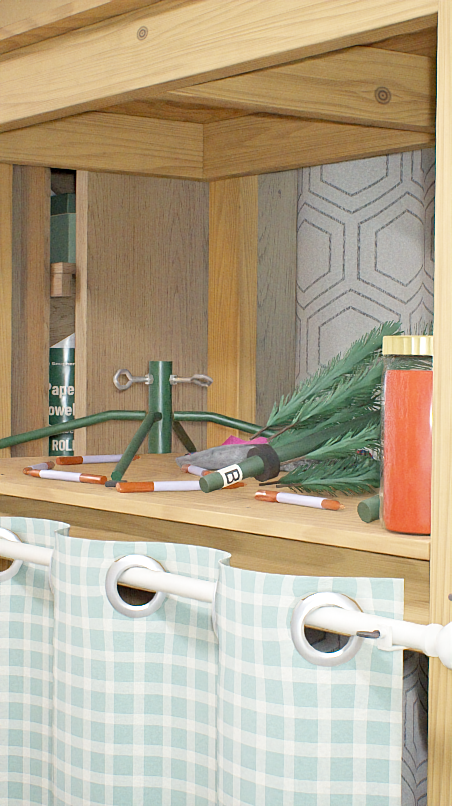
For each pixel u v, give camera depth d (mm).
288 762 1311
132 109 2438
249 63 1592
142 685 1544
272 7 1543
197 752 1516
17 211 2732
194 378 2136
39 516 1934
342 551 1462
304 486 1727
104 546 1549
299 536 1452
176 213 2641
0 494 2017
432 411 1307
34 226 2683
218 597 1385
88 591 1560
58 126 2417
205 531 1643
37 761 1770
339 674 1301
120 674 1545
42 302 2662
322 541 1425
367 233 2480
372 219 2478
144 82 1733
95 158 2457
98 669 1554
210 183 2627
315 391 1789
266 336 2758
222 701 1380
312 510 1588
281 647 1312
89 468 2194
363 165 2479
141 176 2599
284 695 1312
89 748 1563
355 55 1927
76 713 1578
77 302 2642
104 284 2564
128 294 2591
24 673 1779
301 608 1300
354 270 2485
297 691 1306
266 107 1862
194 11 1653
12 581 1780
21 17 1929
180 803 1533
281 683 1313
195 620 1514
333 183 2496
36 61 1932
